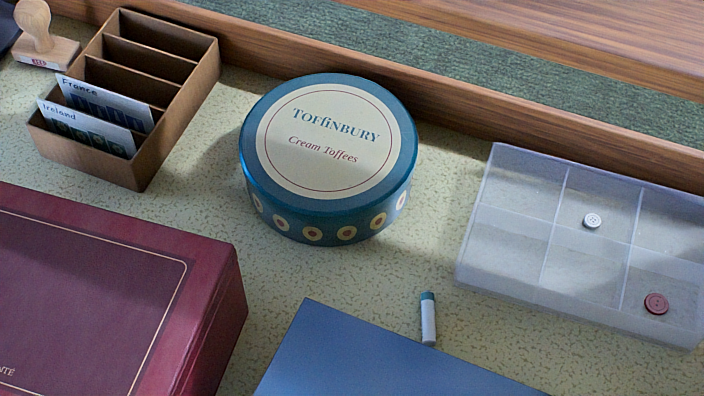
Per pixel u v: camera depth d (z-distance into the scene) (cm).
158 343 54.6
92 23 83.7
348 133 70.1
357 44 184.4
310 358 55.7
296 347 56.2
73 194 73.2
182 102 74.5
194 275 57.2
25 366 53.6
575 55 42.7
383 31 186.5
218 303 58.2
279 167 68.2
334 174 67.9
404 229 71.4
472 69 180.6
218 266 57.6
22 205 60.2
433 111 75.7
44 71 80.8
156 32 79.6
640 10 43.4
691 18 43.1
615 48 42.0
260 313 67.2
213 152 75.7
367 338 56.5
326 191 67.0
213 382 61.9
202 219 71.9
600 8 43.5
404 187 68.5
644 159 70.7
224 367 63.9
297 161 68.5
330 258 69.9
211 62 77.3
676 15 43.2
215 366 61.4
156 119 74.3
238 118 77.7
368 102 71.8
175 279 57.1
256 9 190.1
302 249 70.3
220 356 62.0
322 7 190.5
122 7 79.9
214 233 71.1
